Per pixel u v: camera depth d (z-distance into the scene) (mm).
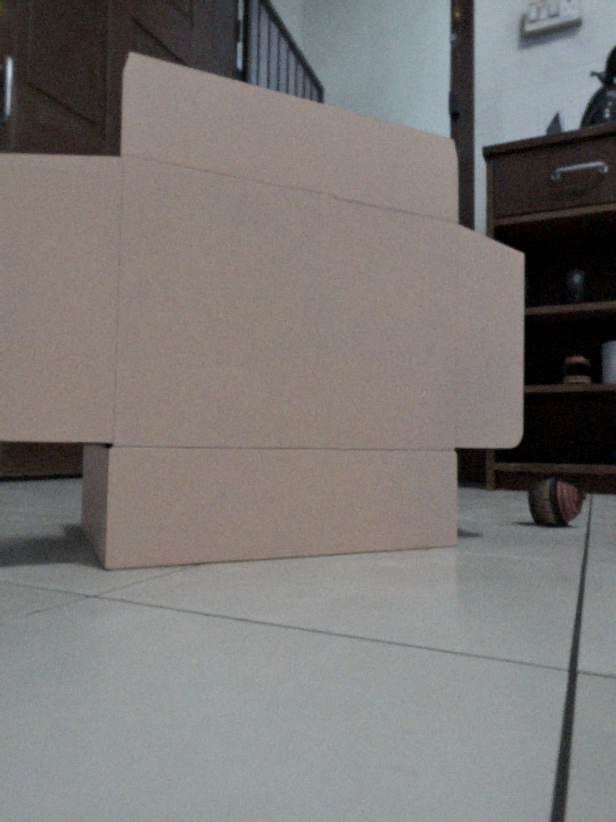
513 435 683
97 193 503
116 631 339
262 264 561
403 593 435
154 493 514
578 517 929
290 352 570
